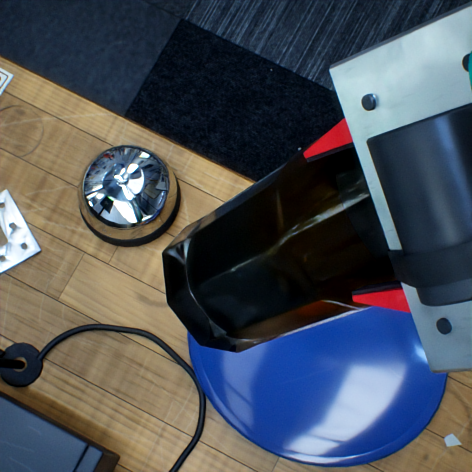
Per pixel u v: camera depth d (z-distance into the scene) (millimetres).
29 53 1879
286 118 1846
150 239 845
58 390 825
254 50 1877
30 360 827
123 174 793
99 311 839
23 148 871
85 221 849
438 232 339
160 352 831
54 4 1901
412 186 341
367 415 814
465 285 338
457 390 822
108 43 1882
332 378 821
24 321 838
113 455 768
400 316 827
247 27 1887
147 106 1854
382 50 363
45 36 1887
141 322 837
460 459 810
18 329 836
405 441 795
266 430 802
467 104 333
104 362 830
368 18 1889
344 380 821
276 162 1828
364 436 803
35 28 1890
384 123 373
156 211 818
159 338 830
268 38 1882
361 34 1882
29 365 826
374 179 385
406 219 347
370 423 809
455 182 334
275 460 811
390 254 384
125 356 831
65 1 1902
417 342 820
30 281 845
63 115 878
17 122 877
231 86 1861
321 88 1859
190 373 822
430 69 349
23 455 710
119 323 837
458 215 335
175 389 824
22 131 875
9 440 713
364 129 381
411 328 823
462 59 336
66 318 838
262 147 1834
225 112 1850
